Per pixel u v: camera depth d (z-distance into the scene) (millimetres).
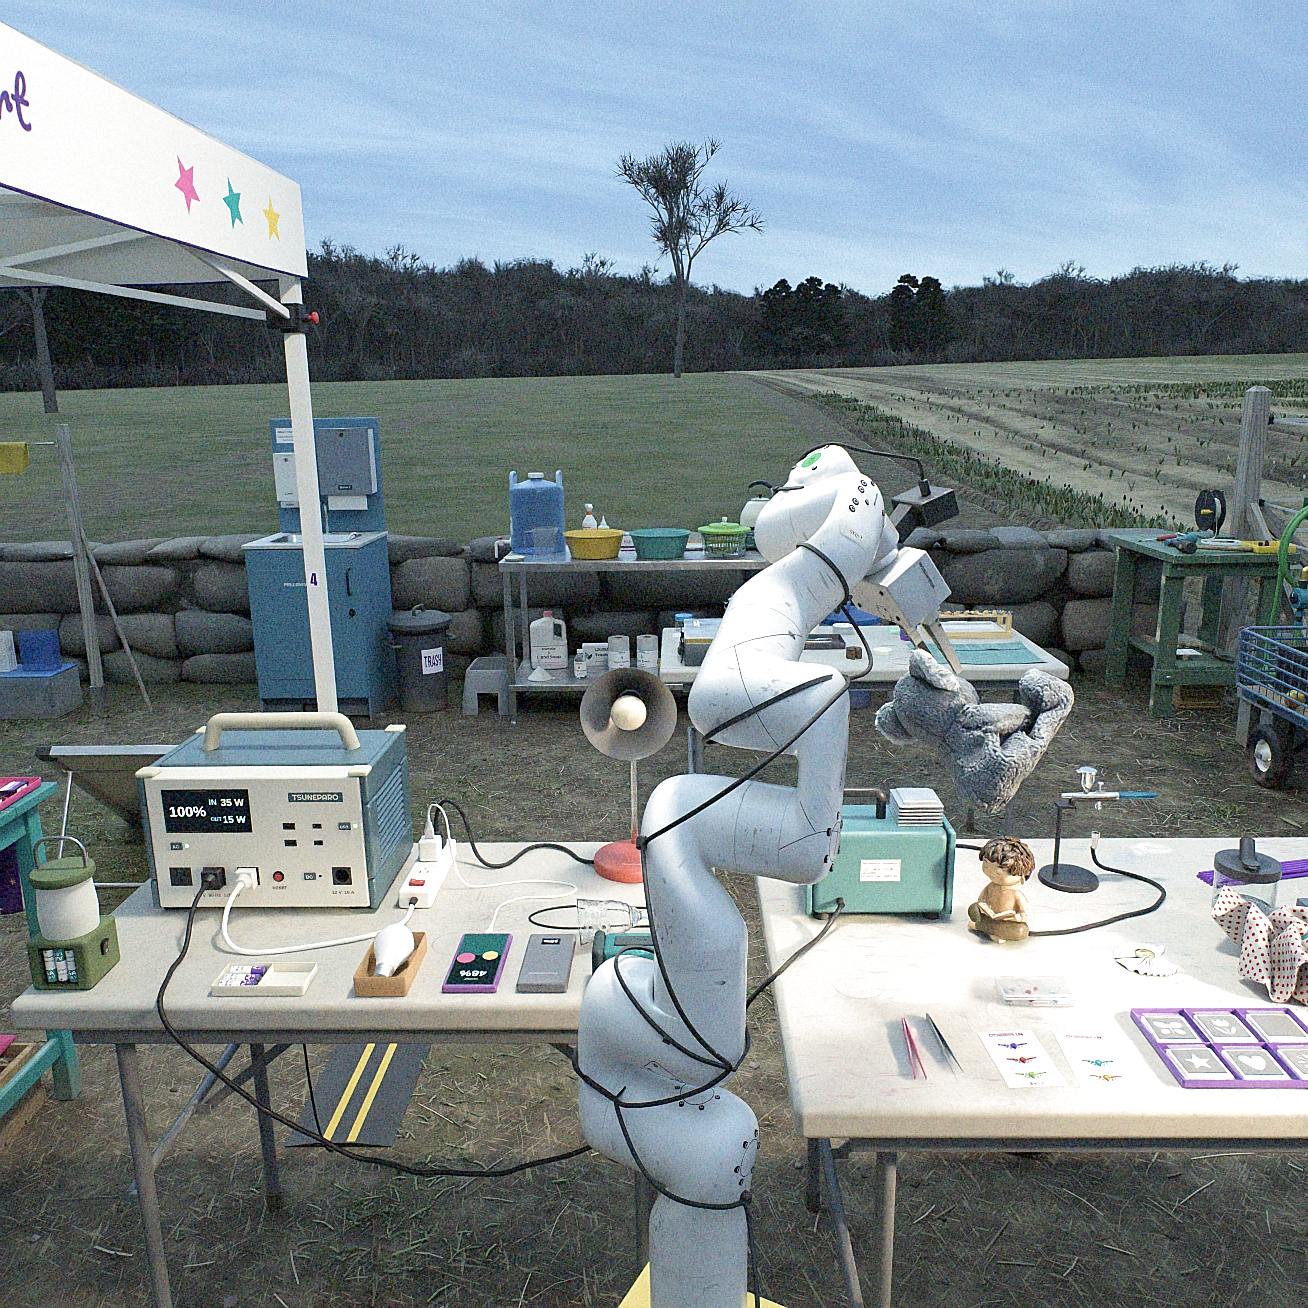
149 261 2650
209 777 1627
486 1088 2410
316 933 1614
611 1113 987
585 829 3855
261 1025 1433
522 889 1749
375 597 5283
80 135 1643
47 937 1455
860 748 4698
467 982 1449
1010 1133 1202
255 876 1653
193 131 2029
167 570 5799
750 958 2947
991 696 5476
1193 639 5428
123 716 5345
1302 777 4269
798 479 1163
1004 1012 1382
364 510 5445
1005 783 1221
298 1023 1431
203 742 1741
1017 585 5712
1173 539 5098
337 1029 1436
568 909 1678
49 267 2658
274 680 5156
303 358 2656
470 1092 2396
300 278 2651
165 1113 2340
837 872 1605
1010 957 1516
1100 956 1515
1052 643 5886
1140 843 1893
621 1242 1964
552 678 5170
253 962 1532
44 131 1548
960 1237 1964
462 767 4514
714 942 909
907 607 1188
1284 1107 1194
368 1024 1429
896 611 1198
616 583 5780
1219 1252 1921
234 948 1553
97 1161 2194
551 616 5346
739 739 948
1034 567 5686
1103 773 4346
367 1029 1435
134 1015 1433
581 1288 1863
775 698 918
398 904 1703
